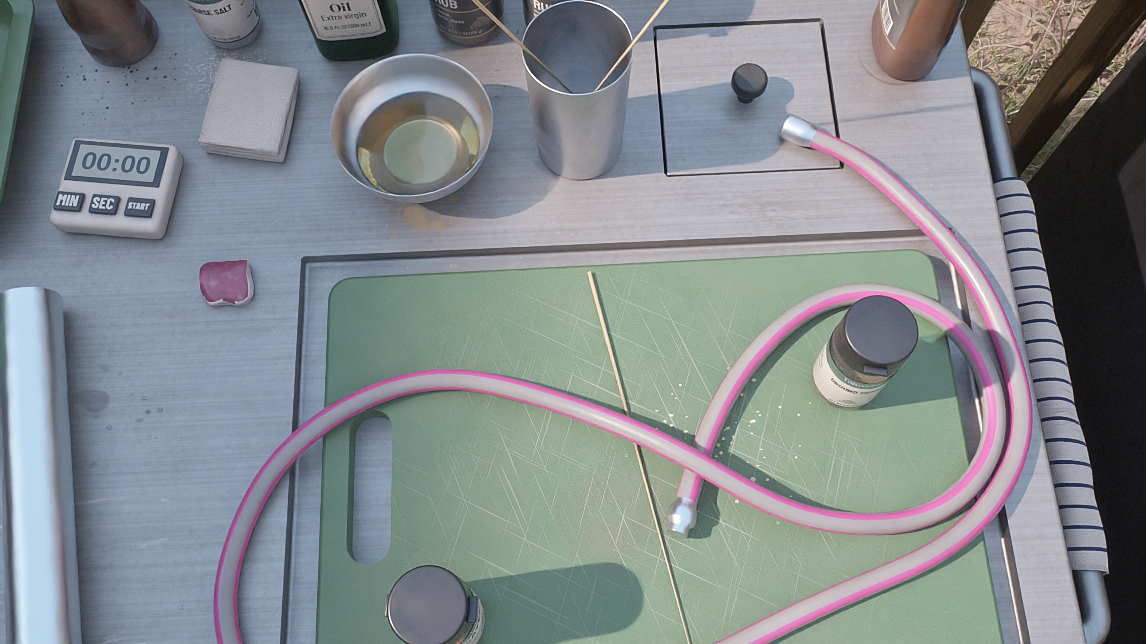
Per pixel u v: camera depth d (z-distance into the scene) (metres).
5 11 0.804
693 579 0.661
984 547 0.665
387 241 0.751
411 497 0.681
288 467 0.686
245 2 0.776
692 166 0.770
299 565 0.685
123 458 0.699
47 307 0.703
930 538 0.667
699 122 0.782
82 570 0.674
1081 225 1.074
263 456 0.698
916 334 0.608
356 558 0.686
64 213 0.740
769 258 0.736
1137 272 0.972
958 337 0.702
